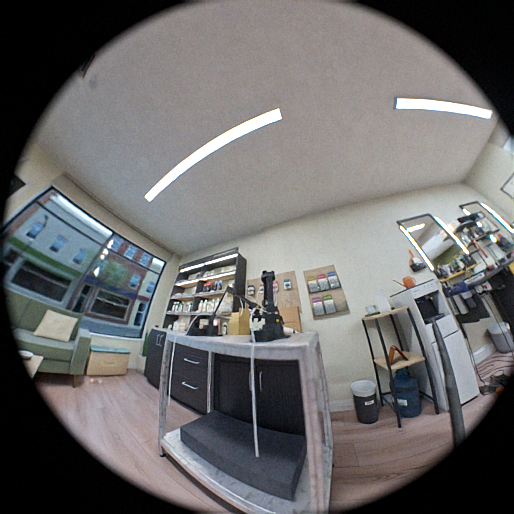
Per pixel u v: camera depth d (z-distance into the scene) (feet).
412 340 2.094
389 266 3.888
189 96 2.121
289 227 6.986
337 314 3.794
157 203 5.290
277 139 3.714
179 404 2.370
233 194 5.604
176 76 1.509
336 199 6.108
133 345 4.398
